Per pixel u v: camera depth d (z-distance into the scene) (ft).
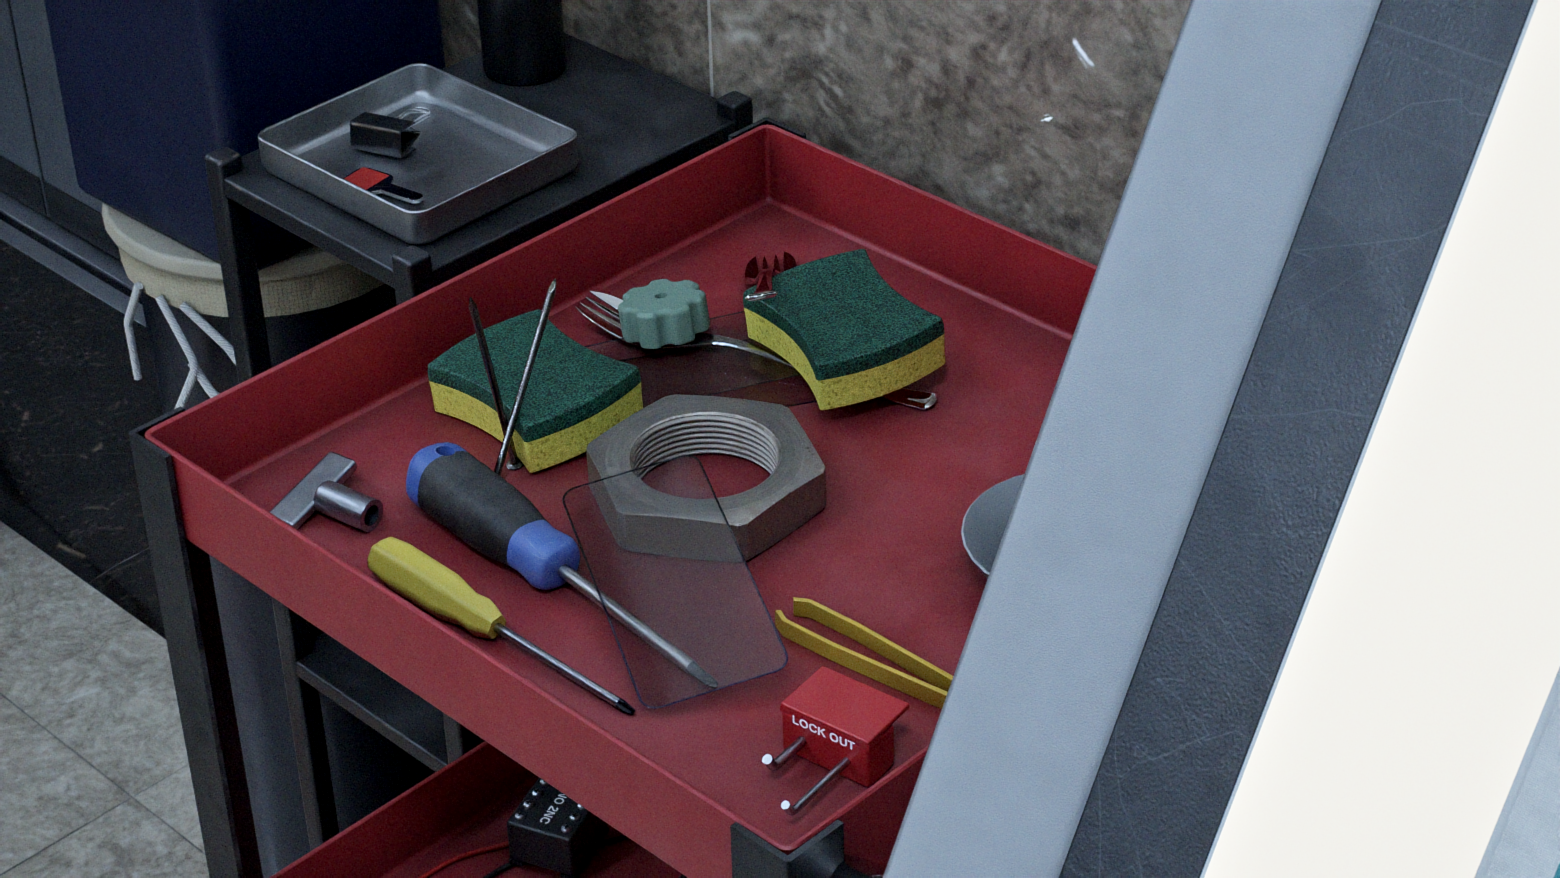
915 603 3.970
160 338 5.576
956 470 4.248
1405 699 1.583
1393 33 1.597
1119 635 1.726
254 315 5.047
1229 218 1.681
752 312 4.466
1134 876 1.697
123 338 9.179
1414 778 1.579
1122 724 1.704
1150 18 4.353
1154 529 1.711
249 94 5.080
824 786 3.592
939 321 4.345
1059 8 4.483
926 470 4.249
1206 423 1.689
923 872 1.818
